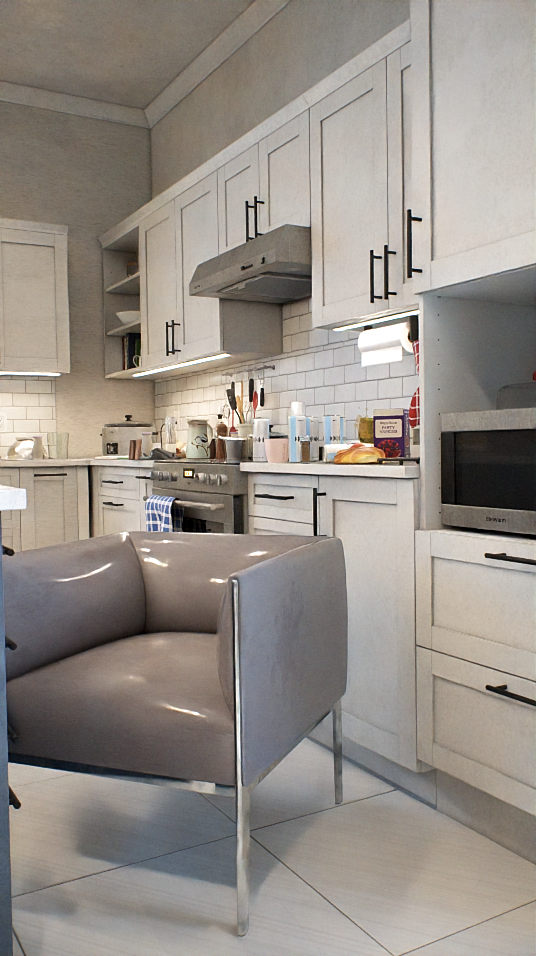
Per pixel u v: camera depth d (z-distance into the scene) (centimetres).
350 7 334.2
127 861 195.4
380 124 266.5
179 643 200.0
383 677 229.1
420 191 208.5
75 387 499.3
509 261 183.5
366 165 274.9
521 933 164.5
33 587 196.0
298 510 263.7
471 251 193.6
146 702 173.6
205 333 385.1
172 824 214.2
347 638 225.2
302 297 372.0
